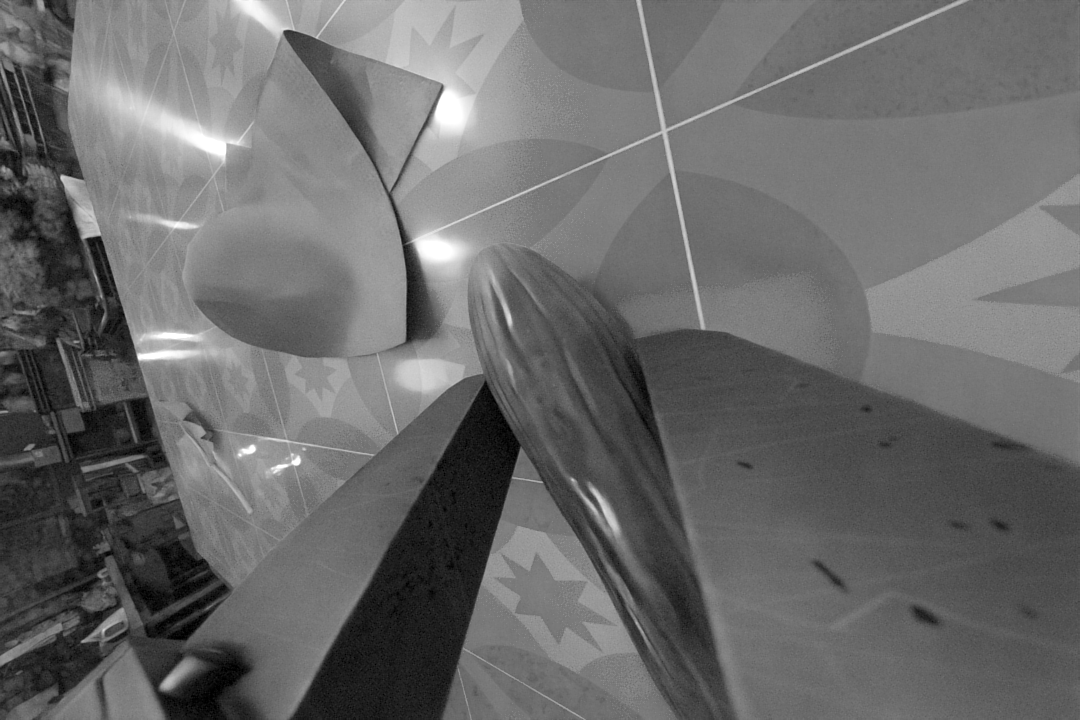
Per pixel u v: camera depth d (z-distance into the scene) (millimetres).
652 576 51
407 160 112
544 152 85
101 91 315
